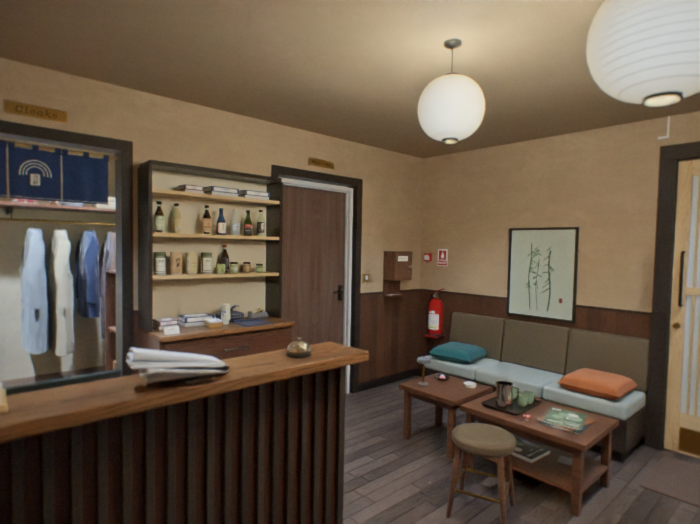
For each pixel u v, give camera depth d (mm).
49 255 4332
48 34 2152
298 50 2276
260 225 3426
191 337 2807
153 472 1173
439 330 4667
